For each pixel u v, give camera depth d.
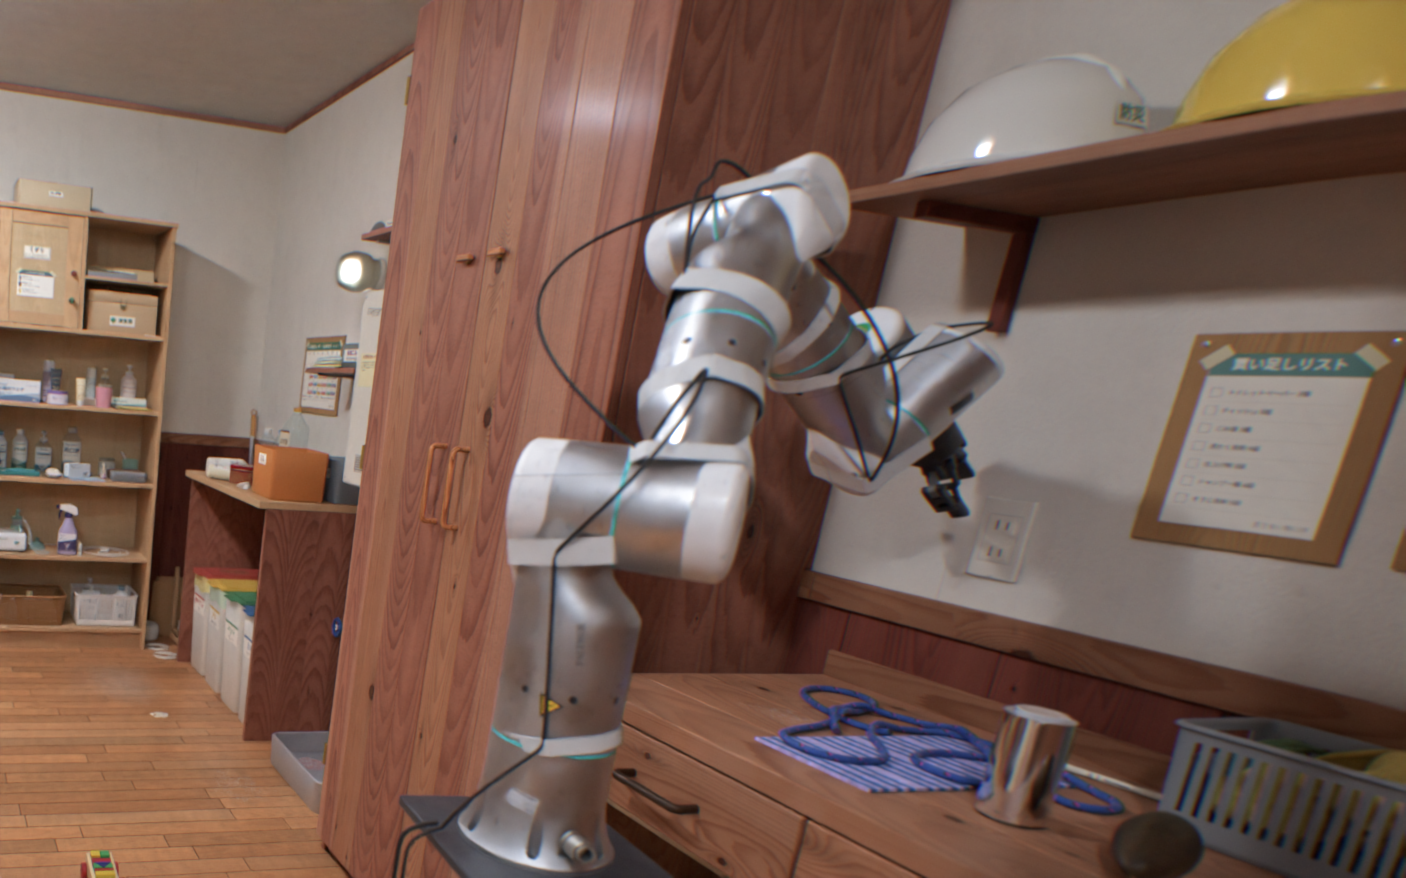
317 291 4.010
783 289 0.959
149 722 3.566
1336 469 1.097
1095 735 1.305
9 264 3.945
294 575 3.344
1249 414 1.170
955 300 1.510
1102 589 1.316
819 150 1.535
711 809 1.273
